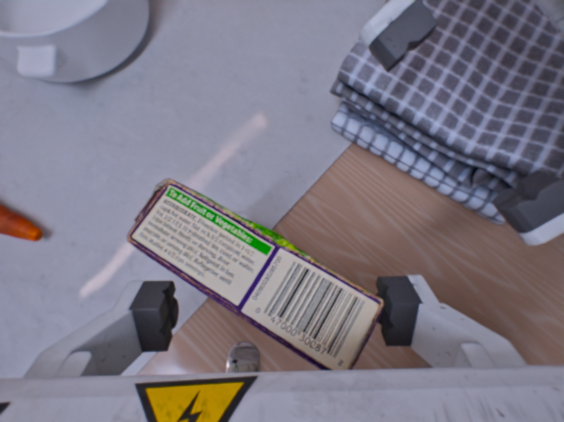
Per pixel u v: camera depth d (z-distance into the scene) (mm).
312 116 274
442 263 250
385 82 214
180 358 229
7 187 252
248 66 284
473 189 243
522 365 87
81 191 253
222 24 294
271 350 231
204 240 121
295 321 109
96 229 246
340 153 267
